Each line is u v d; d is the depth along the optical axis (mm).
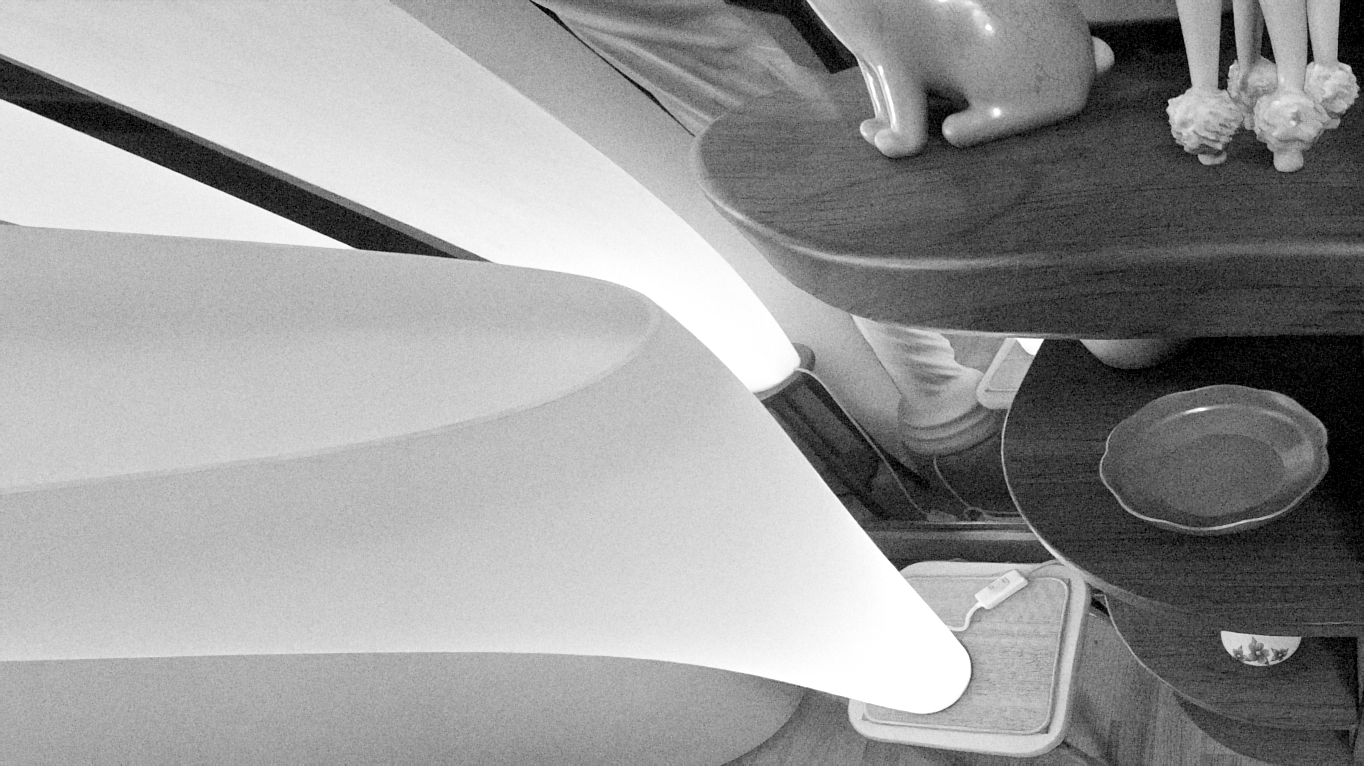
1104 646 952
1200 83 126
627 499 249
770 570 332
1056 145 165
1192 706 823
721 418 285
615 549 256
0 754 464
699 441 271
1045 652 664
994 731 598
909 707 563
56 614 212
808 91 221
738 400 303
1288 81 123
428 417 322
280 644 246
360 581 225
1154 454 394
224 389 297
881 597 456
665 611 293
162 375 291
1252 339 483
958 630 670
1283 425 405
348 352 304
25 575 201
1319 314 134
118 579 206
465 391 323
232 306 289
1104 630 969
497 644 277
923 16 144
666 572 278
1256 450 402
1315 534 368
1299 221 124
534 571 245
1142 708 889
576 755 639
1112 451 370
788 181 155
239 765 513
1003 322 135
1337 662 587
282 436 305
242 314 291
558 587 255
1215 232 121
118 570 204
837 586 396
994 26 149
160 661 469
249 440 302
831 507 399
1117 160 152
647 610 287
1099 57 183
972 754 821
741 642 345
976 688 630
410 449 206
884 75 150
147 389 291
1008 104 165
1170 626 606
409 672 526
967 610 692
